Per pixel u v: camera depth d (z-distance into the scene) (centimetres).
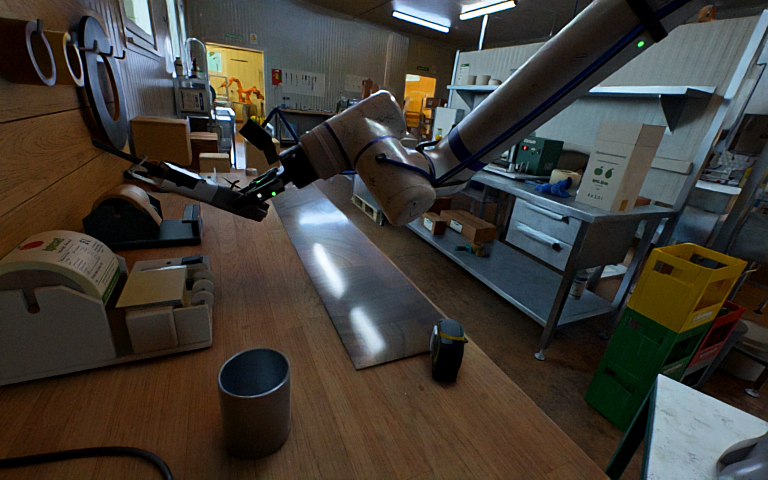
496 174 235.6
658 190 194.8
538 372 185.0
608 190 165.7
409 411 45.5
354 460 38.5
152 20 247.4
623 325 149.1
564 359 197.4
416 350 56.4
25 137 64.6
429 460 39.4
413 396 47.9
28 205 63.6
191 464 36.3
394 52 910.6
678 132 184.1
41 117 71.2
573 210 165.0
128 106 157.5
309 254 86.0
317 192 141.7
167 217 99.9
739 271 133.3
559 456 41.6
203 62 745.4
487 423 45.0
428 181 62.3
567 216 171.9
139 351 47.5
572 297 216.0
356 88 904.1
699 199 196.1
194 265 60.7
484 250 264.0
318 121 898.9
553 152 225.3
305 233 98.7
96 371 46.2
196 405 42.9
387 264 85.4
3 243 55.6
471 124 59.4
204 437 39.2
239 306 63.2
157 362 48.7
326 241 94.8
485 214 465.5
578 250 167.4
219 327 57.1
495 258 265.0
